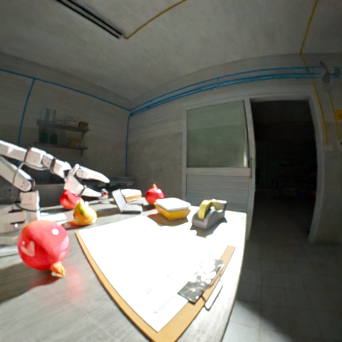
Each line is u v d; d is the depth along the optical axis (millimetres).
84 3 468
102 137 2346
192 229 329
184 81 2009
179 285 135
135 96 2730
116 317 79
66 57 1138
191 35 1111
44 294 71
